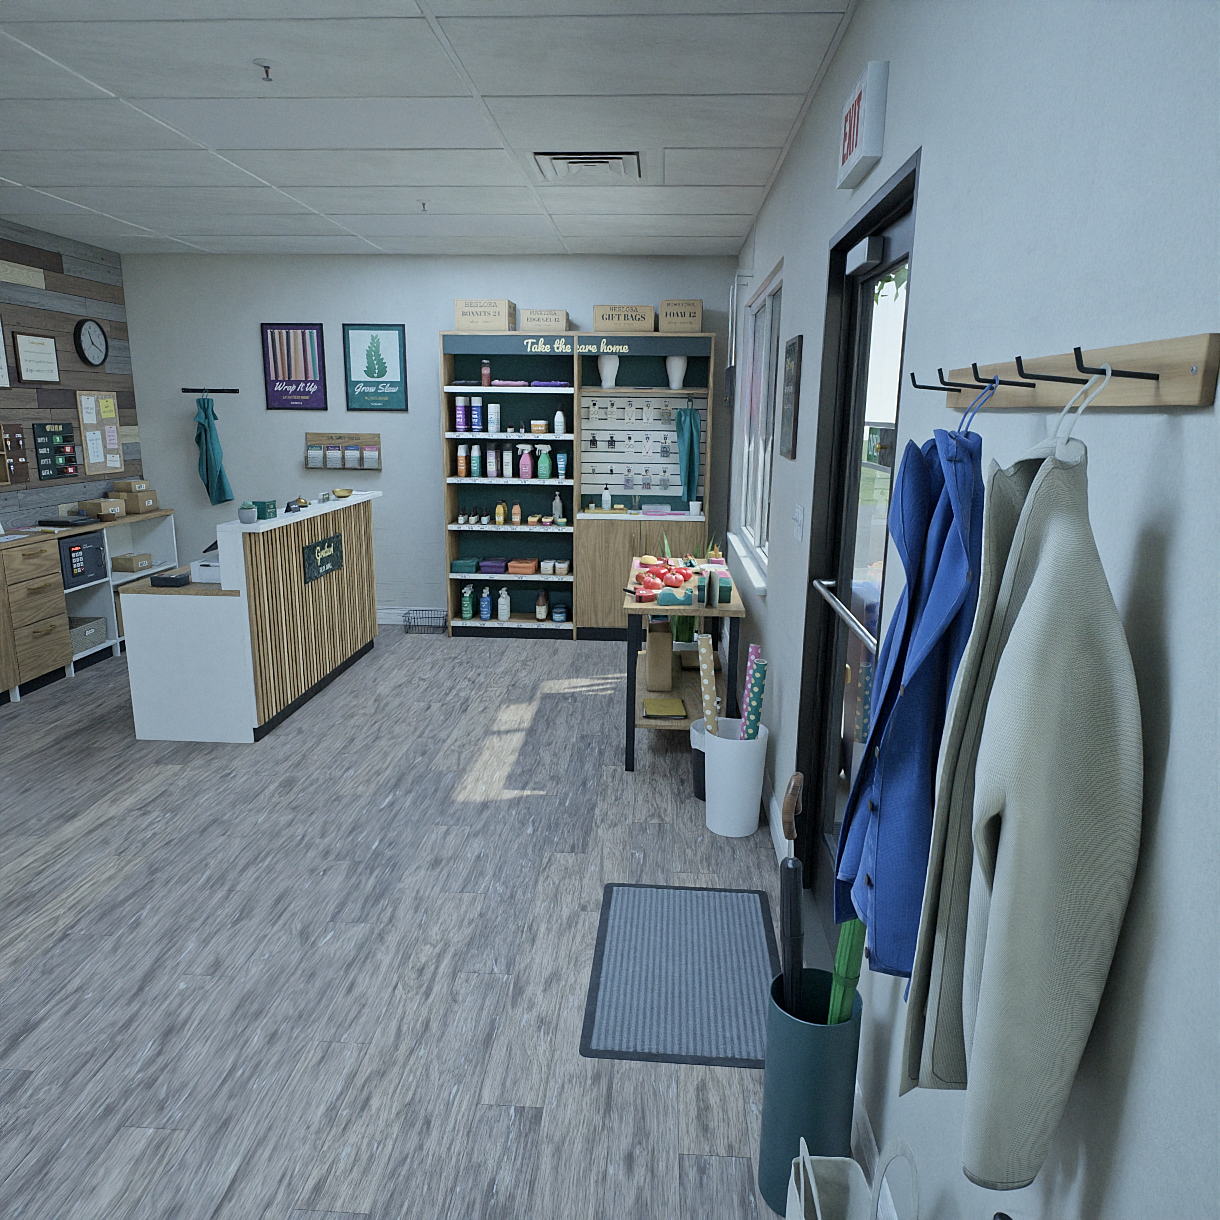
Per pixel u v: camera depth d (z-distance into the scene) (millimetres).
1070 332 1032
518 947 2678
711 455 6232
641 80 2798
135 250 6010
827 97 2680
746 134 3329
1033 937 852
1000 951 854
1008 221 1229
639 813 3579
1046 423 1090
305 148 3583
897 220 2100
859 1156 1879
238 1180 1860
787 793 1757
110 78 2840
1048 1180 1032
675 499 6291
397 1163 1907
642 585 4144
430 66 2706
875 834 1186
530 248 5745
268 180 4099
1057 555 821
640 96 2945
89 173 4015
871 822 1187
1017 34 1214
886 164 1929
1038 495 825
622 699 4989
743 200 4367
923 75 1663
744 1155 1939
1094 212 981
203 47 2584
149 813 3524
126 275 6191
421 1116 2034
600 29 2427
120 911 2840
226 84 2880
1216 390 757
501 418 6235
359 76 2795
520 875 3091
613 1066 2197
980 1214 1237
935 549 1128
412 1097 2090
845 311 2596
